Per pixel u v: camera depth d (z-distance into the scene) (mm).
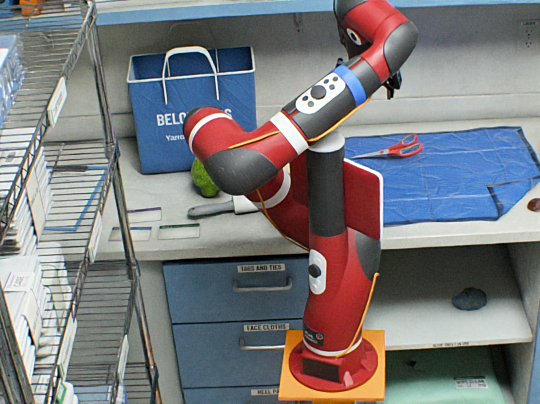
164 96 2700
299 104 1895
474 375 3024
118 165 2262
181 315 2656
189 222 2619
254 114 2745
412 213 2582
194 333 2690
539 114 2973
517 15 2818
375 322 2847
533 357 2747
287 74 2935
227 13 2509
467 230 2503
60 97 1704
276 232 2554
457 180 2703
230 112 2735
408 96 2969
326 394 2258
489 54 2889
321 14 2829
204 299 2625
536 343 2704
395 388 3014
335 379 2267
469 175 2720
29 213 1853
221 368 2759
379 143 2897
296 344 2412
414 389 2998
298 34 2855
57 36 2872
